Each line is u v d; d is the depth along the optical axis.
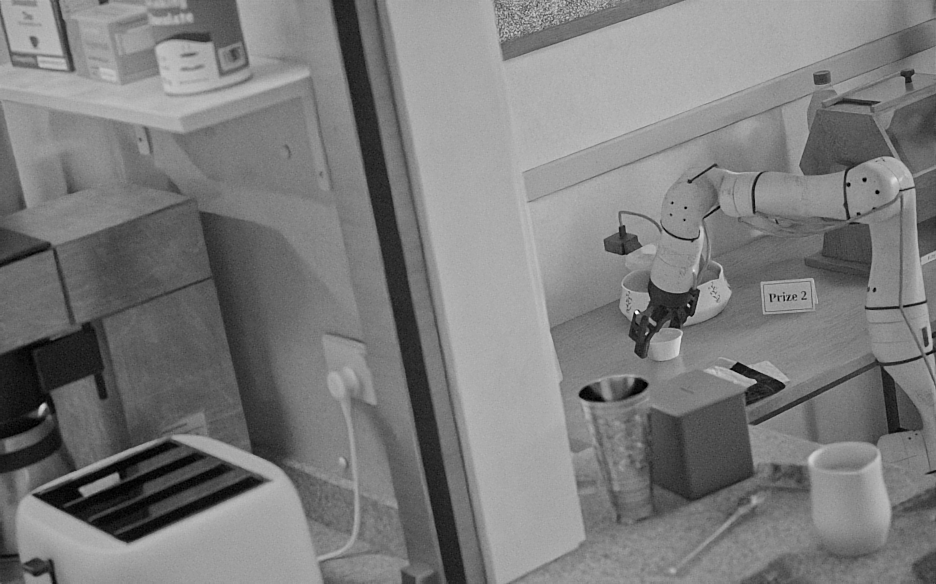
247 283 2.631
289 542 2.280
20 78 2.555
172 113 2.204
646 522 2.476
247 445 2.621
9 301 2.403
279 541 2.271
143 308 2.507
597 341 3.680
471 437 2.324
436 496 2.369
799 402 3.398
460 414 2.320
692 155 3.977
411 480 2.336
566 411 3.395
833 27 4.150
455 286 2.281
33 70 2.592
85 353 2.474
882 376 4.199
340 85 2.189
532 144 3.747
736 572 2.314
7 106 3.054
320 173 2.381
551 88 3.754
